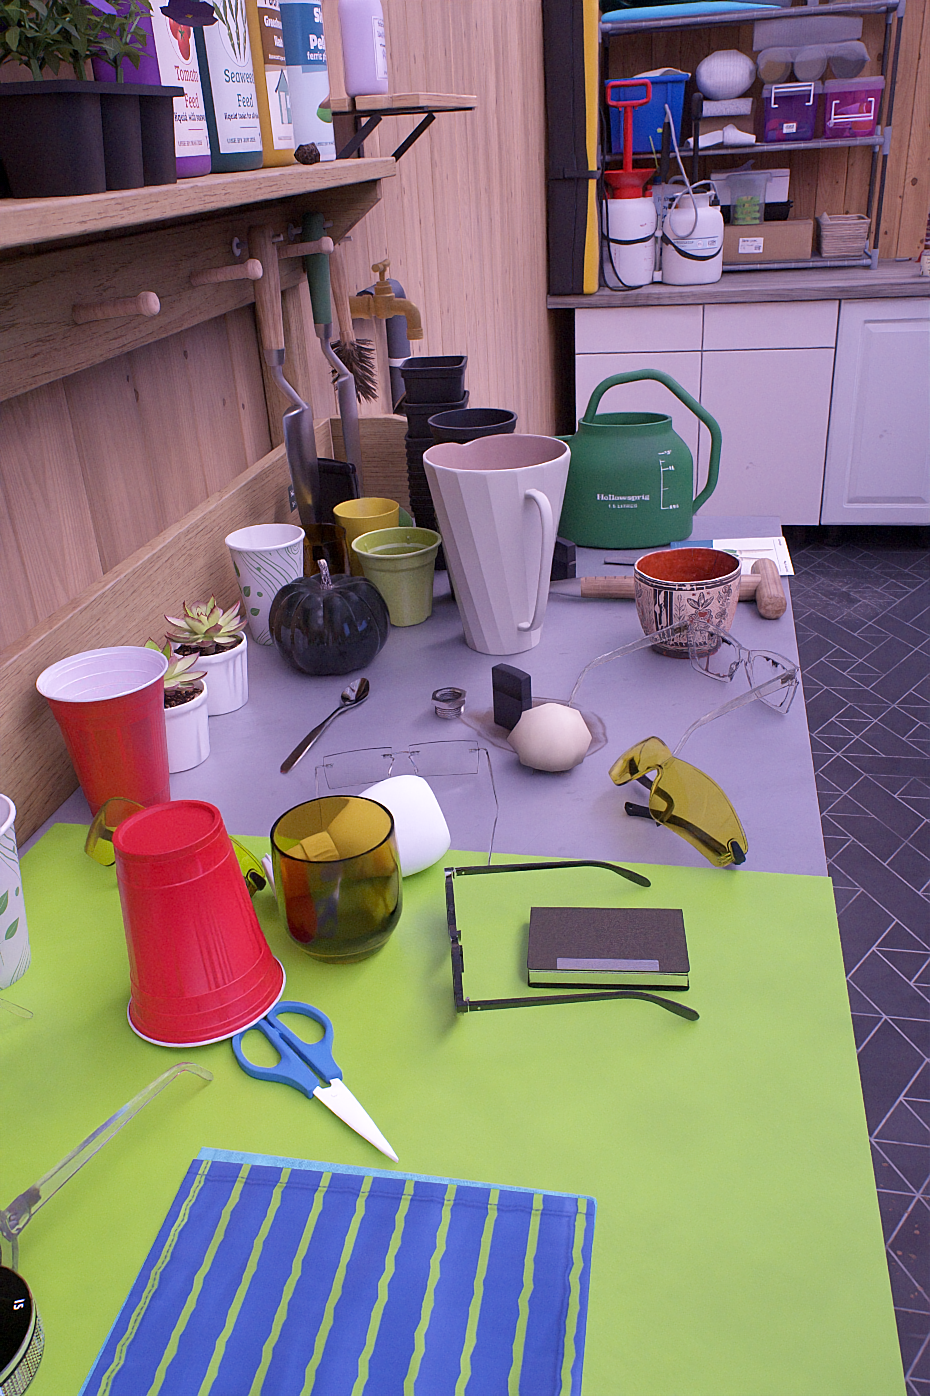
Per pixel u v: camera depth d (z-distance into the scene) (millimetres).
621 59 4061
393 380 2003
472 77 2588
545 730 890
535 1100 608
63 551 1026
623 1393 467
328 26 1649
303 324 1455
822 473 3916
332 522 1363
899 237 4132
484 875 793
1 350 813
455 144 2454
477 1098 611
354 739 986
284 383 1246
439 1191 557
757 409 3866
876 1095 1818
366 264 1868
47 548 1001
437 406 1260
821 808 2567
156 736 863
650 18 3713
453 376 1245
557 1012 666
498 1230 535
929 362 3696
